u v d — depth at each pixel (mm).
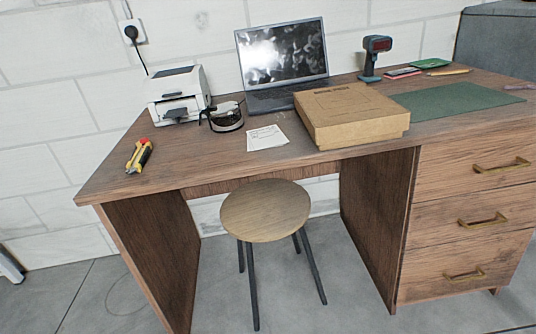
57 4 928
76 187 1271
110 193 602
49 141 1153
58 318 1217
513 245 874
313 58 1020
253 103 916
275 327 1053
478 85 816
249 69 1013
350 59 1127
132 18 958
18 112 1082
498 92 754
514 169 717
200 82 859
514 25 884
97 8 944
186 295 1113
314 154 616
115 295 1275
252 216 917
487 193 749
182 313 1035
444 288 950
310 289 1166
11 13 926
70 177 1244
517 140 672
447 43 1139
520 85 781
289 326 1049
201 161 659
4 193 1245
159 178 619
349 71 1151
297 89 977
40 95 1060
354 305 1082
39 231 1368
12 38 960
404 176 746
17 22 939
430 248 836
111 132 1164
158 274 892
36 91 1051
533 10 822
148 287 809
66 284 1370
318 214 1523
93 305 1246
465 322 978
